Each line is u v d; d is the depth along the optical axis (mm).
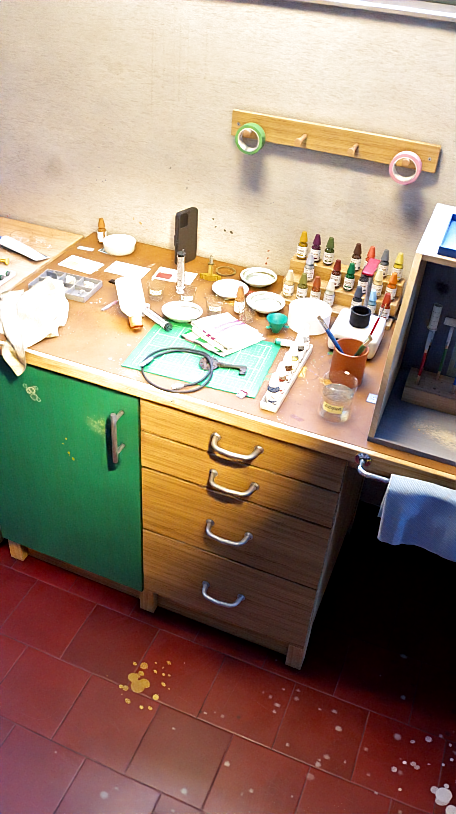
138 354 1547
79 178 1969
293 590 1661
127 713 1745
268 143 1706
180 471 1580
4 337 1576
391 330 1697
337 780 1640
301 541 1556
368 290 1591
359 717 1770
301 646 1772
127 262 1901
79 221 2052
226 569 1713
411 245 1711
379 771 1662
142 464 1616
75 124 1878
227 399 1440
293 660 1854
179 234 1840
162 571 1820
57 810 1550
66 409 1615
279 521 1547
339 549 2038
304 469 1434
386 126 1578
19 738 1676
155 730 1714
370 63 1516
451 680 1867
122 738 1693
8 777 1600
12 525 1980
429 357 1514
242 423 1413
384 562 2182
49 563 2105
